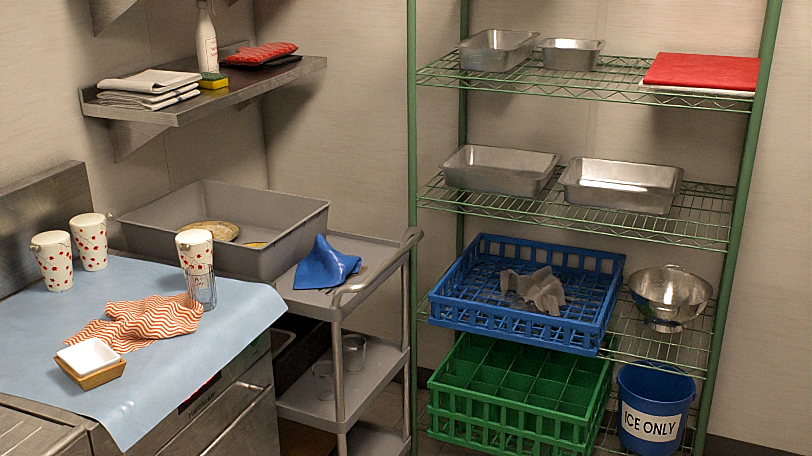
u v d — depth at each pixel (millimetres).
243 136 2829
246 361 1942
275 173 2997
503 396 2462
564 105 2451
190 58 2470
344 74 2720
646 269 2391
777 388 2516
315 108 2818
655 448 2392
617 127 2410
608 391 2694
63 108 2052
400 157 2753
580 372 2537
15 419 1471
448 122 2630
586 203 2176
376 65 2658
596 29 2326
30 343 1710
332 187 2916
